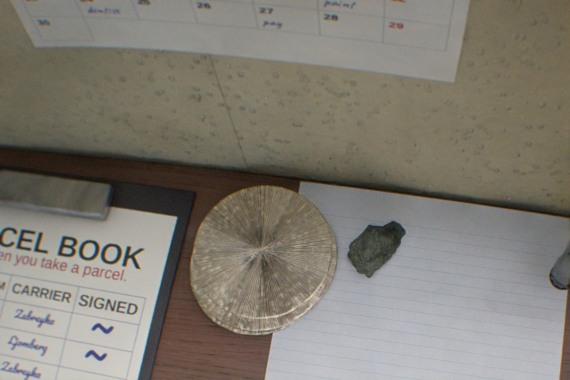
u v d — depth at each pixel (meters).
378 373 0.621
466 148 0.575
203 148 0.637
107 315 0.630
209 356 0.626
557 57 0.448
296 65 0.499
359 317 0.630
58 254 0.642
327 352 0.625
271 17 0.448
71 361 0.622
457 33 0.439
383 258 0.617
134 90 0.556
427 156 0.597
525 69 0.466
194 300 0.636
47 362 0.623
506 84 0.485
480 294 0.633
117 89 0.557
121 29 0.475
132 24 0.469
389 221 0.647
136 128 0.615
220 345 0.628
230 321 0.615
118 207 0.651
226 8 0.444
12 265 0.641
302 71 0.506
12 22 0.479
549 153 0.562
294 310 0.615
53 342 0.626
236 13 0.448
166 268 0.639
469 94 0.504
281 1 0.432
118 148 0.656
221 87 0.538
